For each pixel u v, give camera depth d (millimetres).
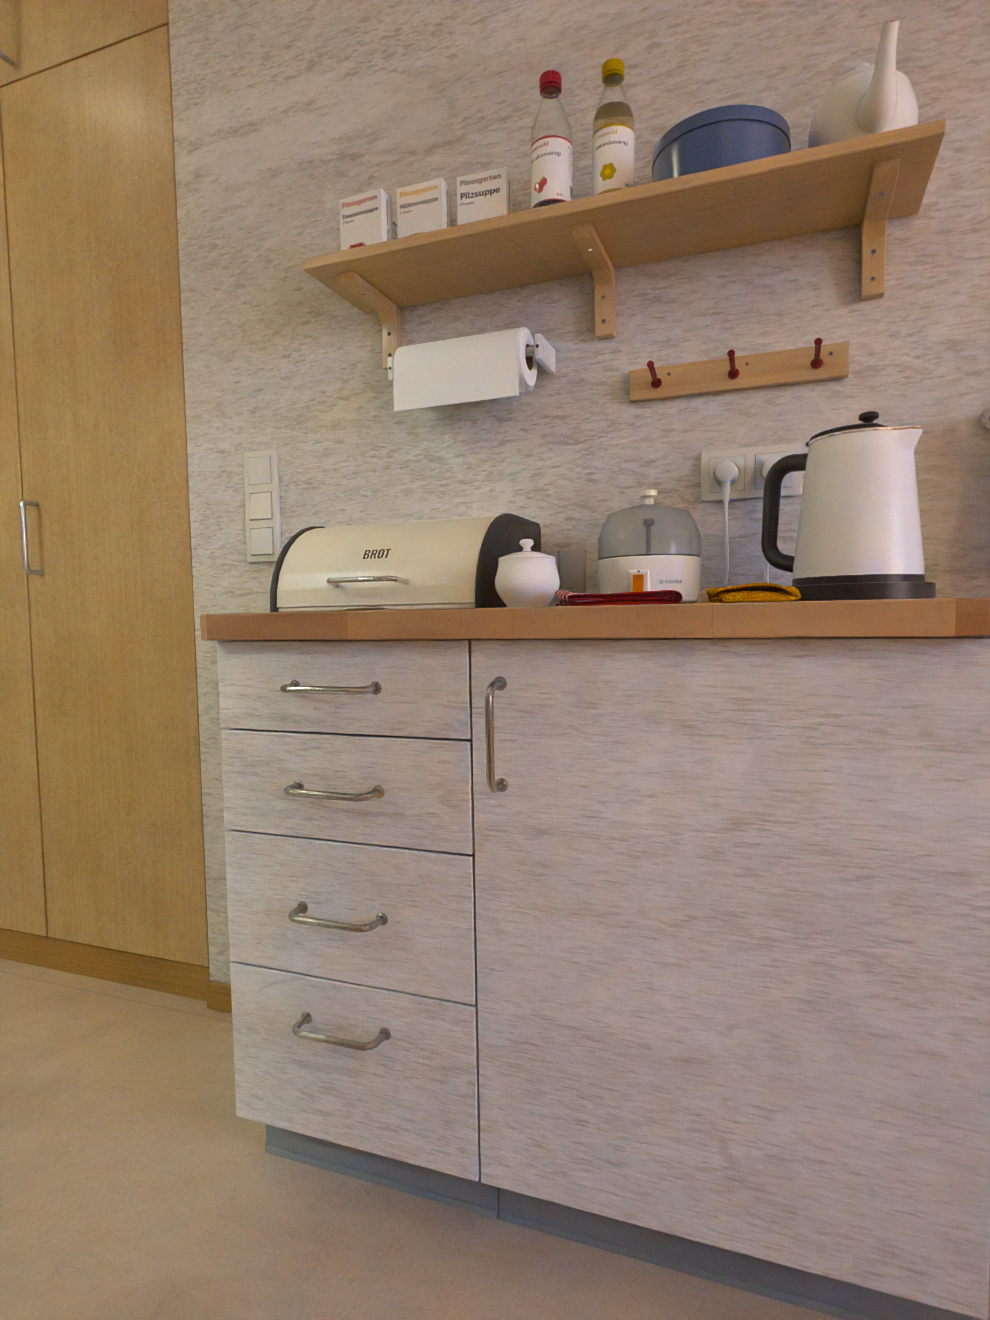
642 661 868
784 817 824
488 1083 975
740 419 1188
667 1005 884
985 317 1063
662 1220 904
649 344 1230
